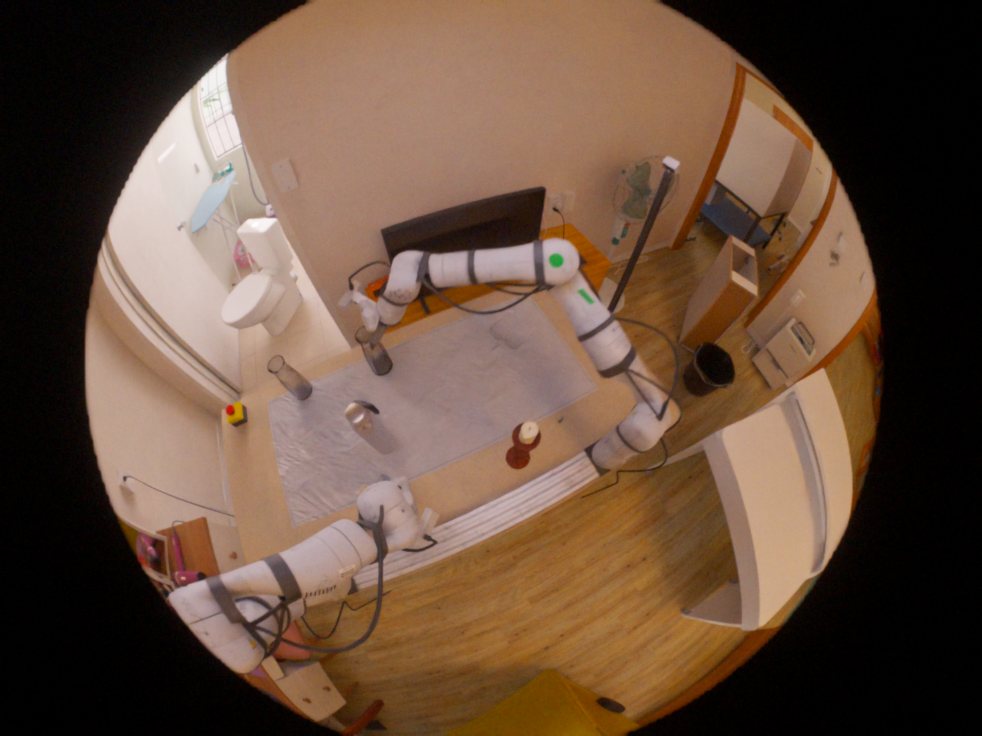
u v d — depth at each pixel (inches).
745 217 107.85
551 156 54.93
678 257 101.14
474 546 32.00
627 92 45.83
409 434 38.87
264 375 76.62
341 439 38.32
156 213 42.57
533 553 55.89
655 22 28.51
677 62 39.21
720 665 30.94
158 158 41.11
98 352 23.45
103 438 20.47
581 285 25.15
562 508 60.50
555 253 22.05
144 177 31.49
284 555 10.35
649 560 53.35
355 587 27.82
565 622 47.91
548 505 33.25
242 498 33.21
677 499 59.75
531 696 34.55
